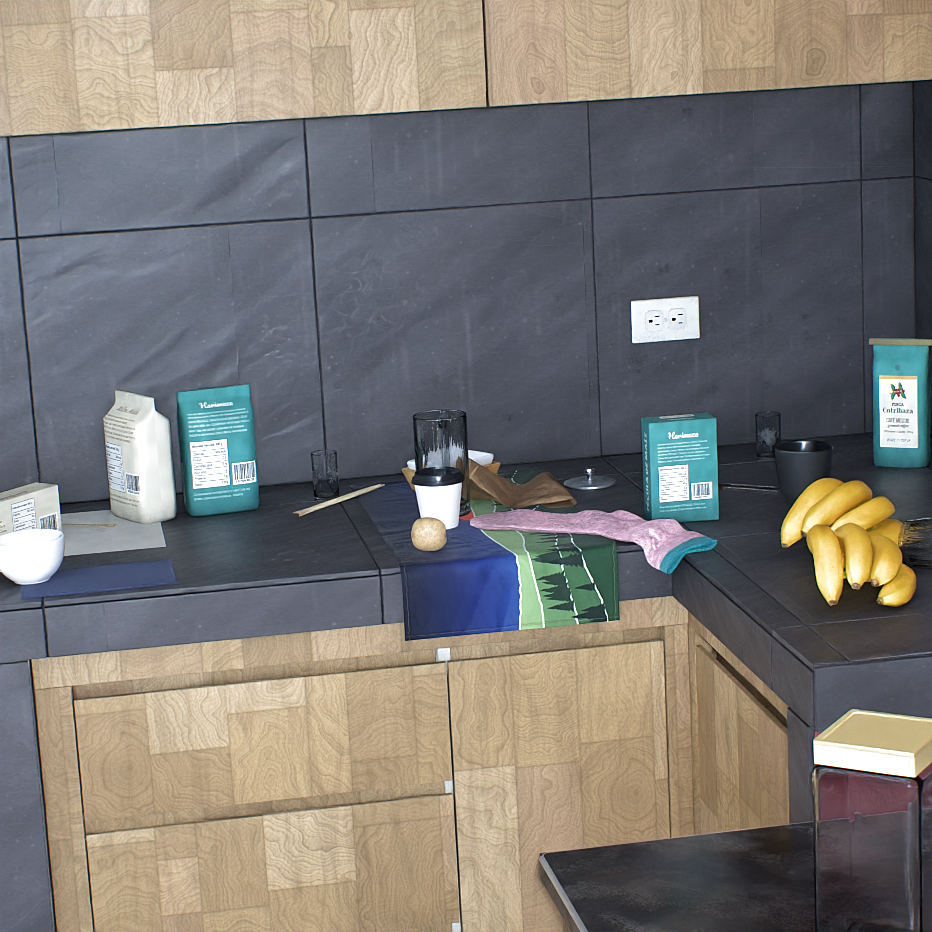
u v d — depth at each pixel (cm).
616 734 328.7
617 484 358.2
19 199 353.5
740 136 372.3
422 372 370.5
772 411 382.7
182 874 321.1
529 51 330.0
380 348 368.5
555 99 332.1
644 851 261.6
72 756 314.8
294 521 344.7
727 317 378.0
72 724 313.9
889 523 310.3
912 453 358.2
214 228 359.8
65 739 314.2
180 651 314.6
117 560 326.6
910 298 383.1
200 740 317.7
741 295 377.7
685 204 372.9
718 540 320.6
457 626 317.2
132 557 327.9
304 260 363.4
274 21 322.6
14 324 357.2
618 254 372.5
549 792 328.6
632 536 320.8
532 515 336.2
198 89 322.6
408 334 368.8
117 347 360.8
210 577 314.7
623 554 320.3
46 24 317.1
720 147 372.0
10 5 315.7
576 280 372.1
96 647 309.3
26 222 354.4
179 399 349.1
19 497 331.3
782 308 379.4
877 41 339.1
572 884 253.3
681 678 328.8
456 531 333.1
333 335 366.7
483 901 330.2
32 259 355.7
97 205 355.9
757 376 381.0
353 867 325.5
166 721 316.3
